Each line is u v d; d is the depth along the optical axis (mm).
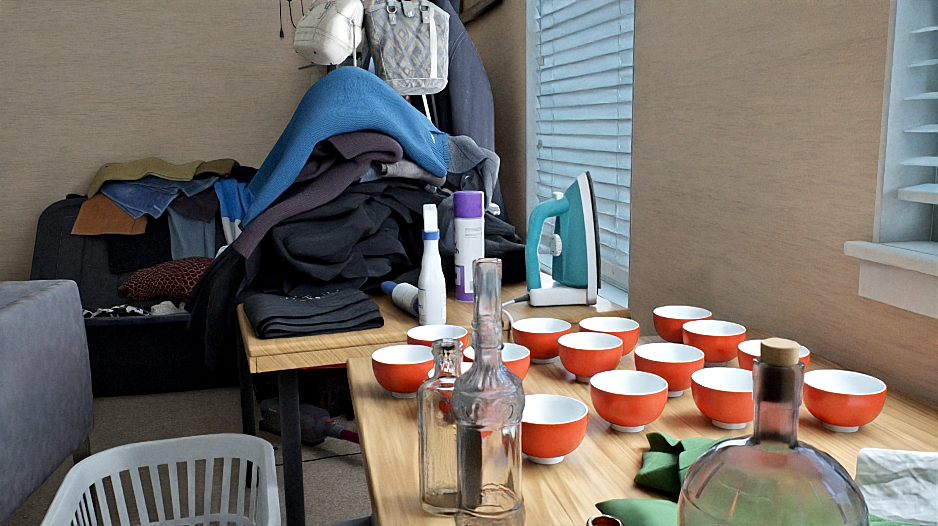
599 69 2229
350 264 1716
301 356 1400
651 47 1796
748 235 1440
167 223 3698
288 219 1682
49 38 3790
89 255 3558
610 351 1063
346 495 2415
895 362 1093
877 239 1119
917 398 1056
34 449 1803
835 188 1198
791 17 1284
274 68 4025
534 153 2834
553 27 2572
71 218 3623
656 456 806
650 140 1825
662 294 1803
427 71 2590
